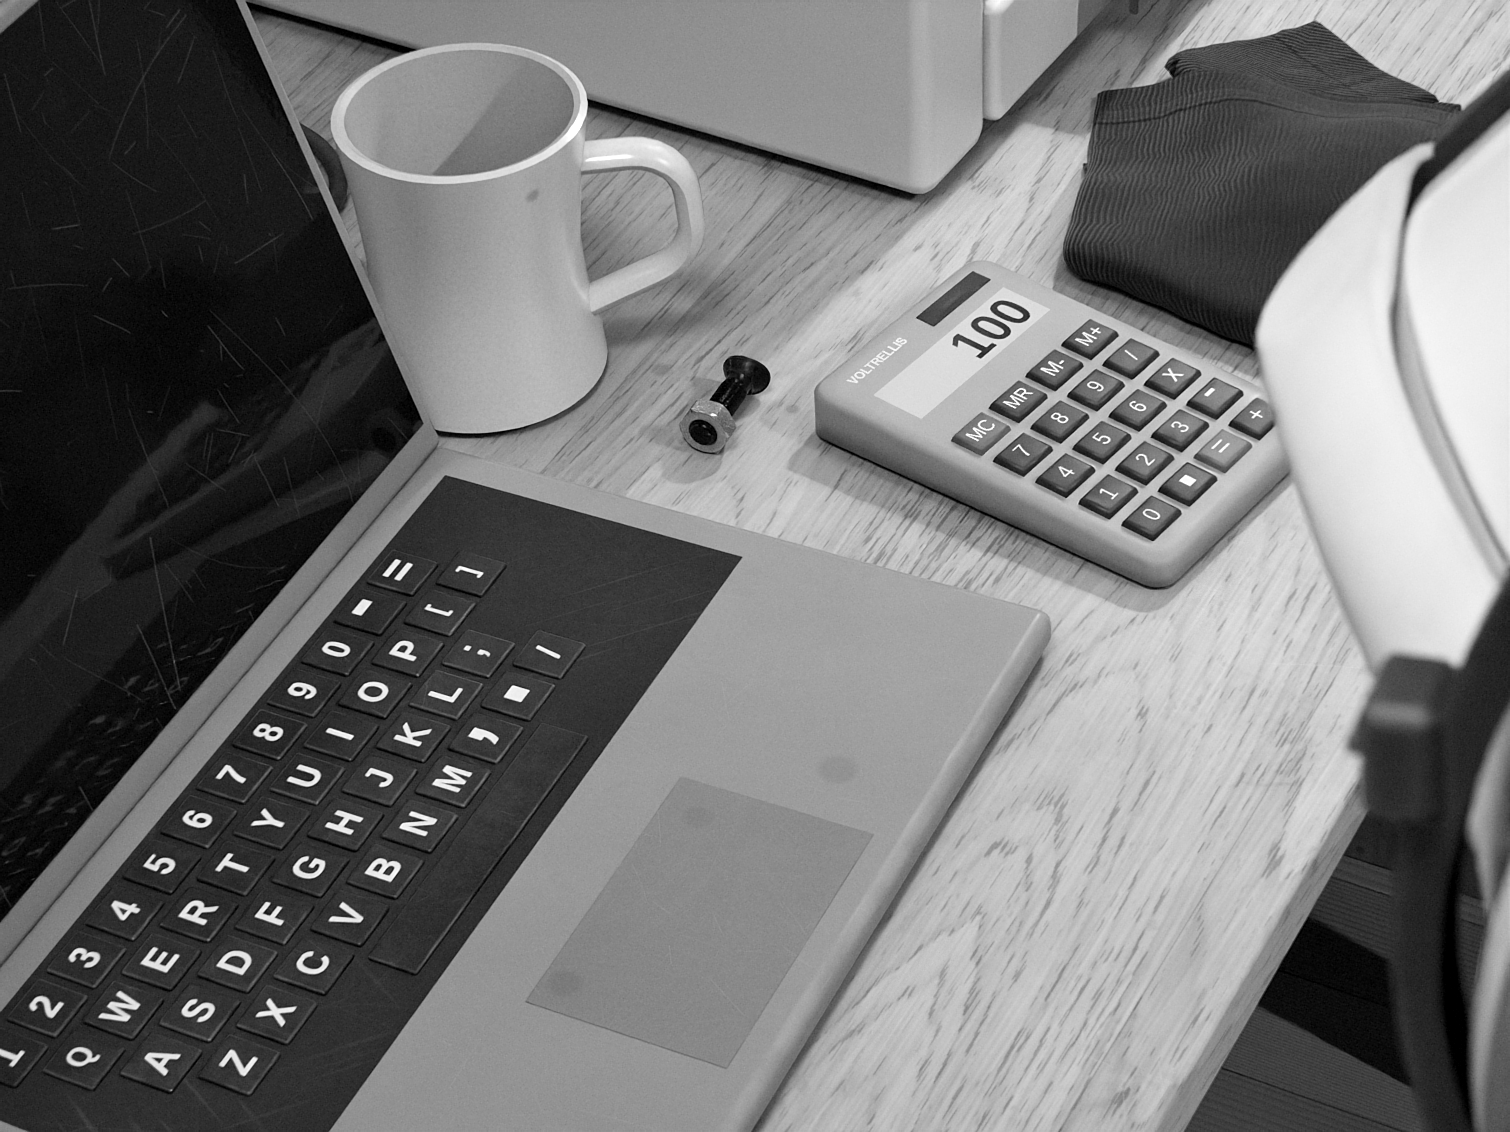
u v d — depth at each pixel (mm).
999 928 1028
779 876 1025
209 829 1047
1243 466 1165
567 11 1335
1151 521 1141
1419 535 256
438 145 1220
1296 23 1395
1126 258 1250
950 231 1295
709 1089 965
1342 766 1073
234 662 1096
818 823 1041
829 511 1176
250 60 1099
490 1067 974
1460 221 272
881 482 1186
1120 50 1384
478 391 1200
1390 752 176
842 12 1265
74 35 1031
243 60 1096
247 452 1100
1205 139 1305
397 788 1058
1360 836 2056
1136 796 1067
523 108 1208
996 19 1295
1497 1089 175
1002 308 1226
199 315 1080
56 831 1028
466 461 1178
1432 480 256
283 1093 969
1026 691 1105
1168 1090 979
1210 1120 1923
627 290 1215
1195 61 1350
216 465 1088
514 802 1051
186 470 1076
